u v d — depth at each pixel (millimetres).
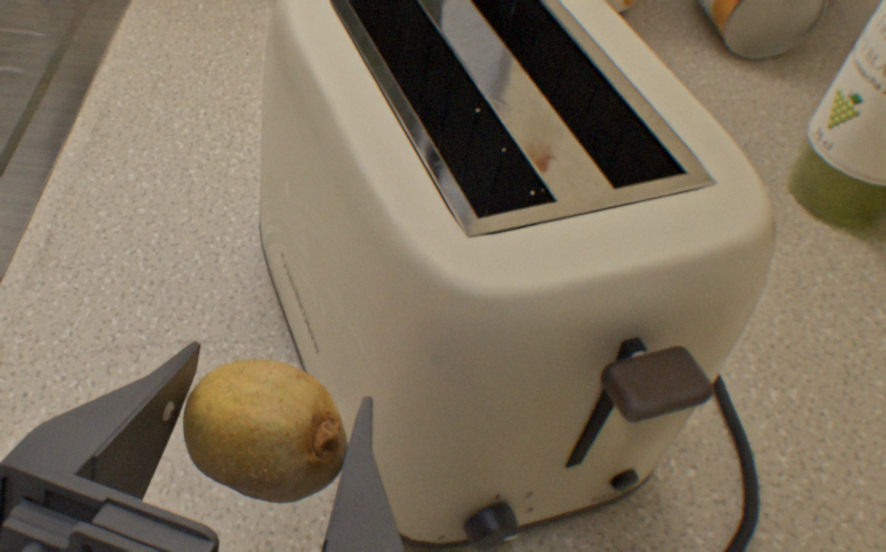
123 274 552
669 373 303
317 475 266
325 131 369
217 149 627
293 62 399
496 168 368
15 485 220
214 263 557
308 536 438
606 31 395
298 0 415
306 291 441
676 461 461
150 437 265
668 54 693
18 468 218
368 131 353
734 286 317
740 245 313
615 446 378
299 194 417
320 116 373
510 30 445
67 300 539
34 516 213
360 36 394
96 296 541
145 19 735
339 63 383
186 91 671
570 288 301
